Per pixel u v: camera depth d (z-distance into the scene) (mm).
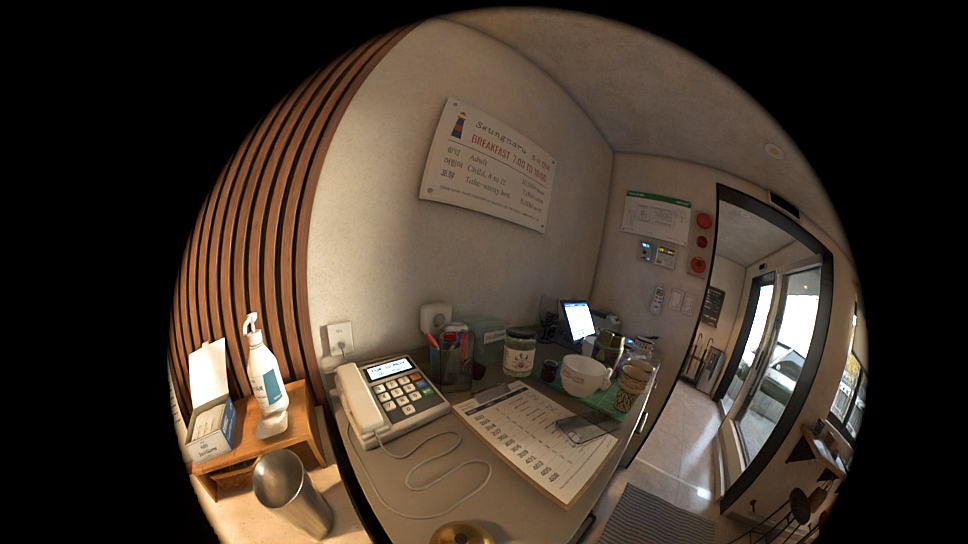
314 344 342
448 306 560
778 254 934
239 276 135
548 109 470
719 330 2730
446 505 246
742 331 2132
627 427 467
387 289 445
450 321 585
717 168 528
